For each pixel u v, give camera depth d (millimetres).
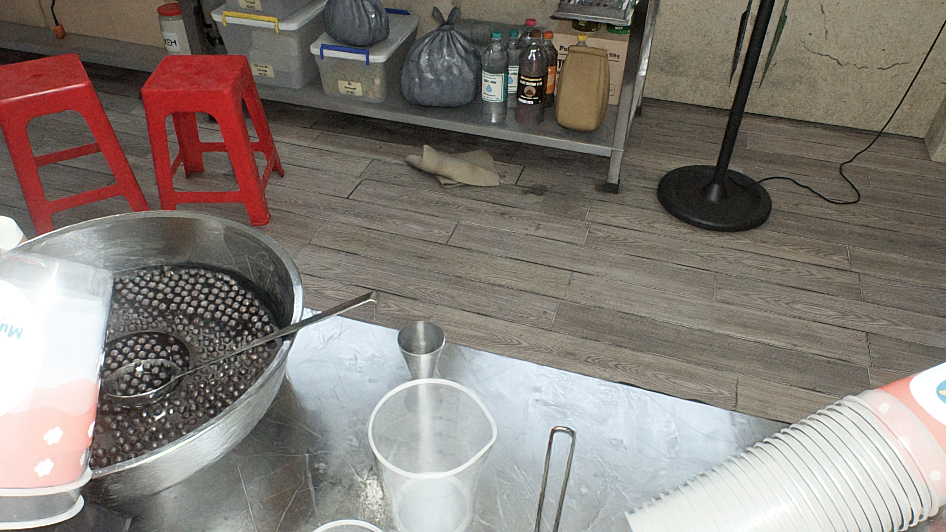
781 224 2314
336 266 2119
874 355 1860
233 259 754
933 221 2338
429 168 2478
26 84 2035
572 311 1978
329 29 2486
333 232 2250
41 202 2136
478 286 2056
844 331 1929
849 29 2623
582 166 2581
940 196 2455
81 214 2310
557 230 2273
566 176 2527
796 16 2651
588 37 2466
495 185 2466
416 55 2438
